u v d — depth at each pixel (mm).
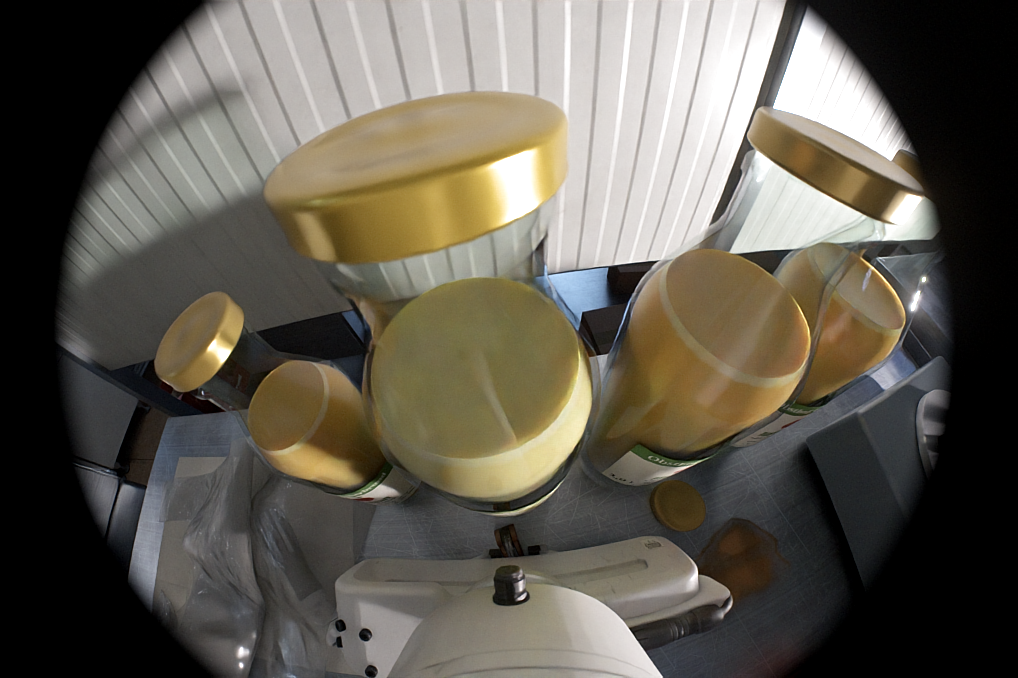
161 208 182
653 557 129
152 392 430
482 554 193
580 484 241
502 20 147
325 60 145
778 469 218
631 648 52
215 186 190
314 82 155
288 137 182
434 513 234
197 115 139
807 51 138
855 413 163
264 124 167
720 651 137
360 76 162
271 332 628
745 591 162
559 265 355
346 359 1139
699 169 261
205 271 254
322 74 152
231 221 222
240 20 103
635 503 225
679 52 166
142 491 260
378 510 235
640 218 310
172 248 218
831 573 147
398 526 227
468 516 231
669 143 237
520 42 161
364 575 126
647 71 181
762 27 137
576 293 1254
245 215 222
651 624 85
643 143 237
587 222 308
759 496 207
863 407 163
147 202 171
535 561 153
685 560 116
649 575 110
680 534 203
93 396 892
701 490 222
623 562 132
